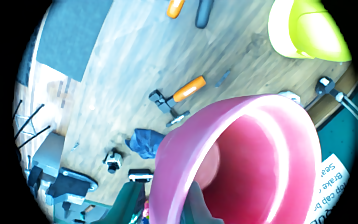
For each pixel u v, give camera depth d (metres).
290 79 0.447
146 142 0.473
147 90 0.417
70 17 0.964
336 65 0.432
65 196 0.537
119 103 0.430
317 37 0.264
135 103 0.436
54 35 1.010
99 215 1.056
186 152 0.068
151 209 0.079
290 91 0.473
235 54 0.386
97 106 0.428
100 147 0.521
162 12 0.315
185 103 0.456
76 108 0.423
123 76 0.387
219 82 0.420
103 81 0.388
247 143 0.168
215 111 0.081
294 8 0.297
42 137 1.552
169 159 0.078
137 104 0.439
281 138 0.138
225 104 0.085
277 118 0.125
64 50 1.089
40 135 1.532
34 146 1.615
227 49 0.377
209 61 0.390
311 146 0.117
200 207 0.060
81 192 0.566
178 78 0.407
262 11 0.331
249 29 0.353
